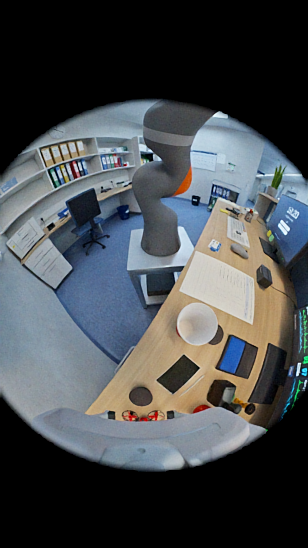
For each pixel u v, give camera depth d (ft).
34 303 1.558
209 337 0.531
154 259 1.767
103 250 5.198
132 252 1.892
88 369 1.337
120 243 5.355
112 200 6.043
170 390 0.600
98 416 0.179
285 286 0.935
